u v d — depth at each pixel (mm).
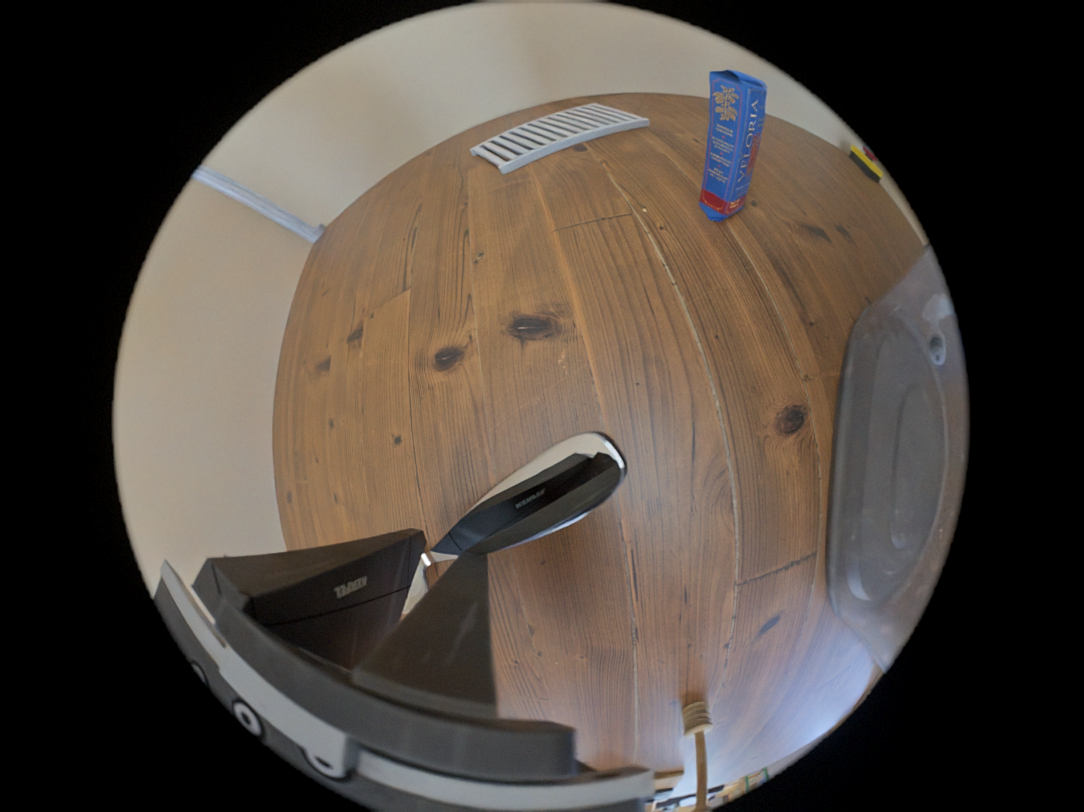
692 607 98
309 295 245
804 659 58
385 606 66
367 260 202
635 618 106
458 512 139
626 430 119
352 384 179
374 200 235
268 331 235
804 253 90
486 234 157
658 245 122
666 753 68
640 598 107
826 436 85
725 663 83
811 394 90
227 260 127
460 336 151
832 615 59
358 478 167
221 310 143
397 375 163
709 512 103
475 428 141
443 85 113
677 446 111
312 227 270
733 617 89
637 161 130
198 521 92
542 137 162
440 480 144
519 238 148
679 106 122
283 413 228
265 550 181
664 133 125
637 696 95
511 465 133
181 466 84
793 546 85
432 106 147
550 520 67
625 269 126
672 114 124
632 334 122
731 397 105
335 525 174
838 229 73
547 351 134
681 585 102
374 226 214
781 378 97
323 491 183
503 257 149
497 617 126
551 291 137
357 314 190
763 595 86
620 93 148
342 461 175
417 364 159
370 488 162
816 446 87
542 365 134
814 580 74
